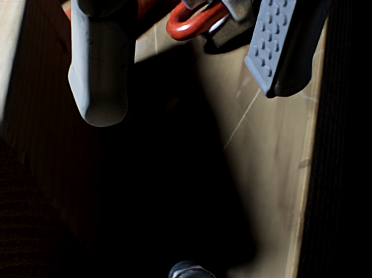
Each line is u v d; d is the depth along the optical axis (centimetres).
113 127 42.0
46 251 29.1
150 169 36.6
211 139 36.1
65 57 40.2
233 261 28.6
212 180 33.4
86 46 16.3
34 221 28.3
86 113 17.6
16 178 27.2
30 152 28.0
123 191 36.2
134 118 41.6
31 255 29.1
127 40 16.4
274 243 28.2
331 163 33.5
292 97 35.5
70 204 29.8
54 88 35.3
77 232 29.0
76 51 17.0
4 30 35.1
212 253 29.5
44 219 28.3
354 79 132.5
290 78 19.1
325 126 34.0
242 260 28.4
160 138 38.5
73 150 33.7
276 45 18.6
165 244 31.4
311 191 30.0
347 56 41.6
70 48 42.4
